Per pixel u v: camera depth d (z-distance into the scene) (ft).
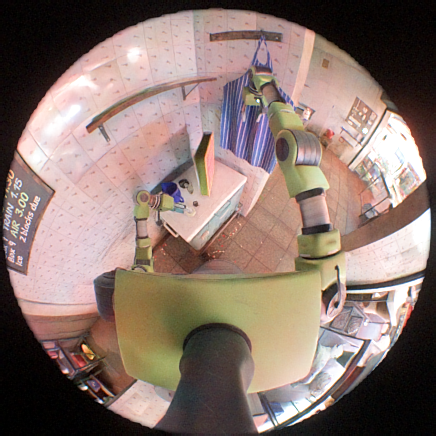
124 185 2.085
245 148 2.395
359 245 1.736
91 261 2.116
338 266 0.477
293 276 0.420
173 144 2.435
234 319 0.366
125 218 2.588
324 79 2.584
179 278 0.458
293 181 0.703
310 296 0.377
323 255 0.535
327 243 0.538
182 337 0.335
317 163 0.628
